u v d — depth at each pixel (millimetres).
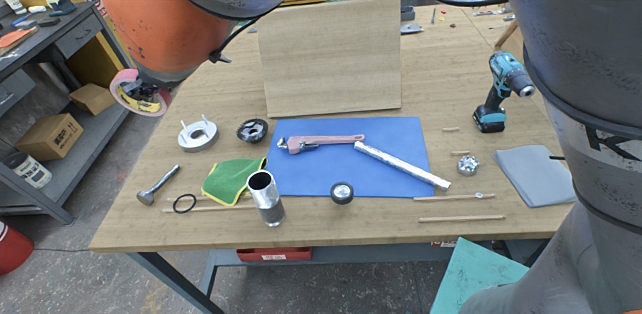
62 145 2042
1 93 1512
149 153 995
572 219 309
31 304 1522
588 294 257
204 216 796
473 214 713
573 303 334
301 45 965
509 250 1222
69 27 1917
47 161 2034
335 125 979
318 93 1007
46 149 1968
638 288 174
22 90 1612
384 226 717
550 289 353
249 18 262
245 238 737
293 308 1370
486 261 617
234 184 830
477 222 698
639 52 96
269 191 658
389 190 781
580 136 153
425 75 1124
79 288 1552
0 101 1505
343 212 757
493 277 595
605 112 128
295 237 724
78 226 1828
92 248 770
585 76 120
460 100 1003
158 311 1428
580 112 138
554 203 703
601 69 111
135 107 639
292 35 958
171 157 969
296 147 891
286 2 2545
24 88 1623
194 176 900
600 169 156
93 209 1908
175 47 314
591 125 134
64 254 1703
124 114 2358
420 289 1365
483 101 987
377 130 941
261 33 963
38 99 2329
